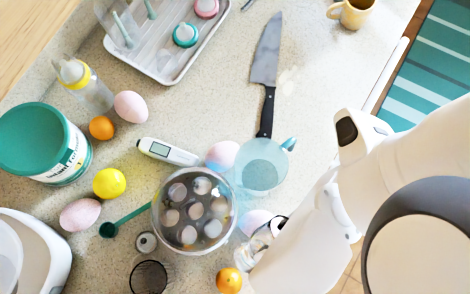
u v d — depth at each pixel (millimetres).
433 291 198
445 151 292
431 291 198
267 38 934
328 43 934
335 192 420
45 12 374
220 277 761
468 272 190
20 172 729
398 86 1883
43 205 846
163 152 846
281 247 388
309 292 350
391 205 234
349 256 377
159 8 955
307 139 876
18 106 761
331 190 418
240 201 843
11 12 342
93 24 939
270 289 367
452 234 198
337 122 399
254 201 842
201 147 874
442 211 206
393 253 216
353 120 384
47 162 734
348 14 894
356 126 378
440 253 198
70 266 798
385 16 950
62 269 761
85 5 884
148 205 817
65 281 790
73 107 900
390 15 950
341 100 898
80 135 820
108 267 812
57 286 760
